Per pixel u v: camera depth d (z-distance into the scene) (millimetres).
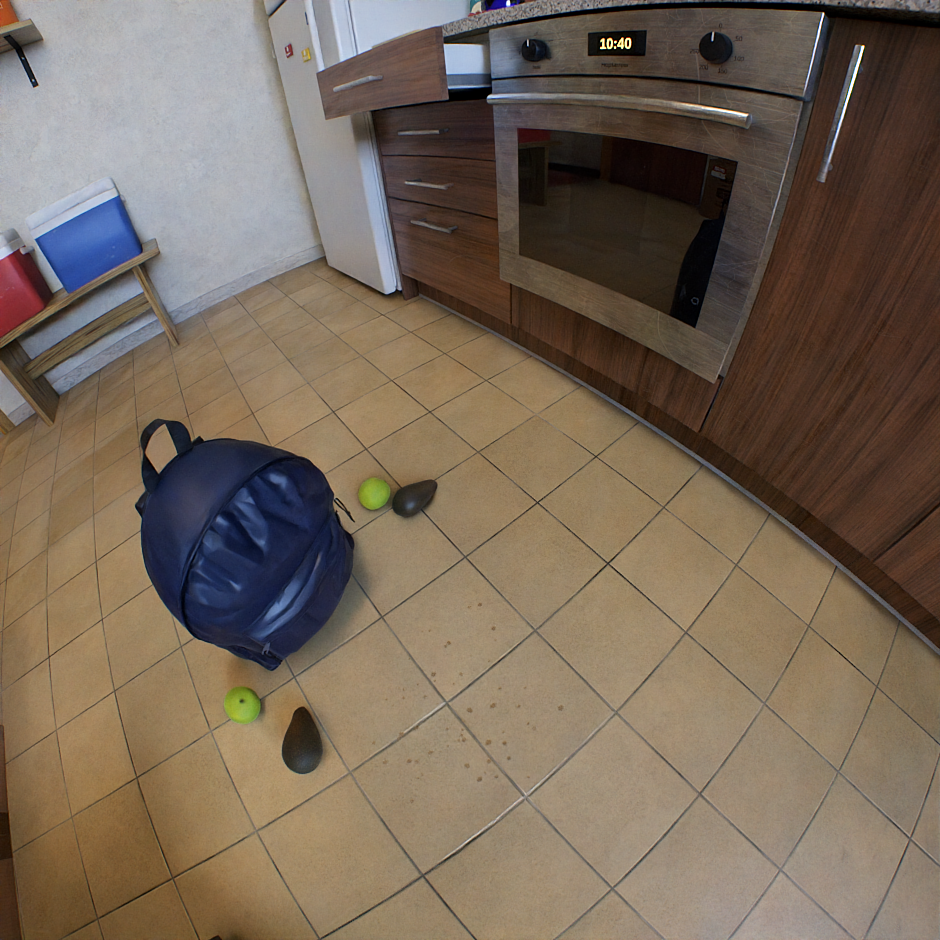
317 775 546
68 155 969
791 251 447
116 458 1102
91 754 537
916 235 291
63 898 353
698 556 741
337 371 1248
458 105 753
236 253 1735
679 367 745
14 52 624
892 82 217
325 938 375
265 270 1881
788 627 616
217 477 479
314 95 1037
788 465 636
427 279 1320
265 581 509
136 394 1344
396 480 935
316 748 540
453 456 968
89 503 982
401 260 1381
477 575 767
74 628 718
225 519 460
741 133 375
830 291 429
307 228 1888
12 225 966
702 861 404
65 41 706
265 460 536
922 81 194
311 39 851
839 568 669
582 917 381
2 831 393
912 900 269
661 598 696
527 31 483
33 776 488
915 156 244
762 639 613
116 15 750
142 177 1227
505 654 664
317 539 597
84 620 732
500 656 663
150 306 1469
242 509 479
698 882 384
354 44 824
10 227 964
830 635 587
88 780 503
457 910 405
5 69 638
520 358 1206
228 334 1544
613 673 621
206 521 451
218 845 460
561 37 454
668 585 711
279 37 952
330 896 419
